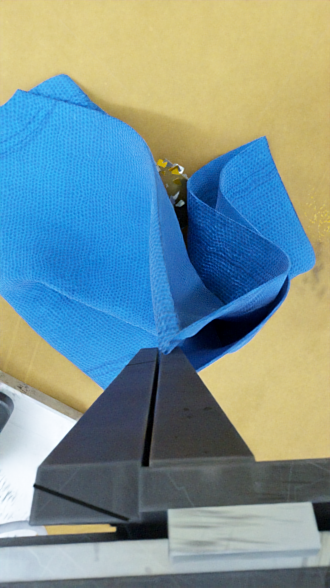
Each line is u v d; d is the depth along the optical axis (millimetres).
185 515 74
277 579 72
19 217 290
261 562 74
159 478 78
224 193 295
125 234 296
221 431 97
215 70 280
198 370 190
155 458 86
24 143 284
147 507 75
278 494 76
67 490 82
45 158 287
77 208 296
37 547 77
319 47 278
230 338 301
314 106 287
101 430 101
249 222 275
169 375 140
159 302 188
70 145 283
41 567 75
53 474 85
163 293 190
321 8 272
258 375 339
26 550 77
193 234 288
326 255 315
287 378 341
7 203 288
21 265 283
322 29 275
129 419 106
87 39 273
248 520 73
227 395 343
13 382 326
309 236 311
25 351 329
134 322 305
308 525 73
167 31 273
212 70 280
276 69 280
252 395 344
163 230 222
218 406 112
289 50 278
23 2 266
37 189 292
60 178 290
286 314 326
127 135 261
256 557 73
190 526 73
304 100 286
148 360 160
